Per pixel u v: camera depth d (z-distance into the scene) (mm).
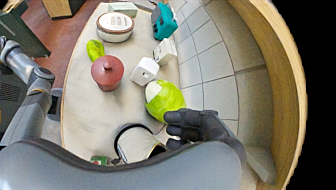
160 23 328
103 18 258
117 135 318
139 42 393
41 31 672
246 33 96
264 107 89
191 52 364
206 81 299
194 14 276
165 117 88
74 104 285
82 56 297
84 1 932
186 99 414
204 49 286
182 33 404
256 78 109
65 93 272
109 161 319
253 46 91
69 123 274
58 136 884
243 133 148
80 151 280
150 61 259
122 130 328
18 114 61
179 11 388
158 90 270
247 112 143
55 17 706
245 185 79
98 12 313
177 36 452
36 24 570
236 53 158
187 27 354
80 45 291
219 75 238
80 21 986
